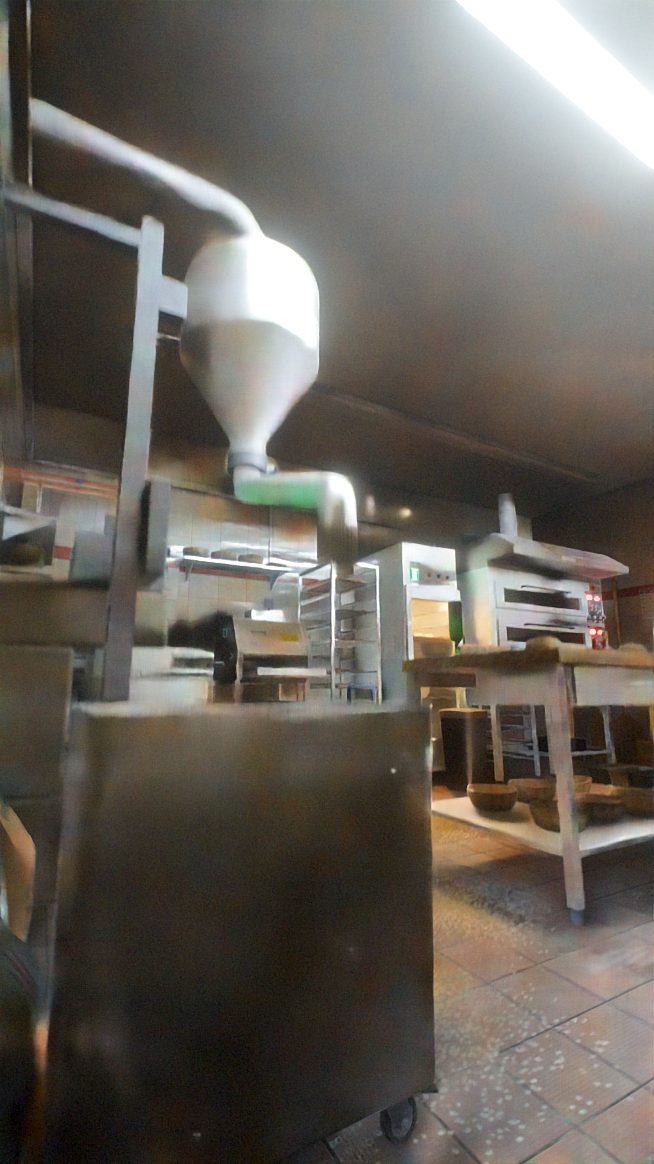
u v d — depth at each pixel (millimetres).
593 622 5036
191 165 2131
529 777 4444
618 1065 1043
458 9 1642
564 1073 1021
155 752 723
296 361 1745
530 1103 948
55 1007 761
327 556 1125
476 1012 1214
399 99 1892
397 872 883
